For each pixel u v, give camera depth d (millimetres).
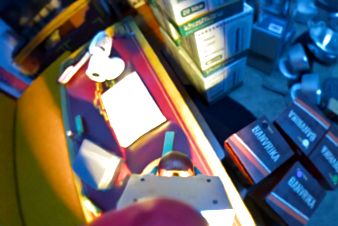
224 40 688
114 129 531
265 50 925
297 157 595
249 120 1048
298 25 1196
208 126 1112
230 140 591
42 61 1376
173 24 597
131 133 510
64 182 728
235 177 960
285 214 456
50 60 1420
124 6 1866
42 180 771
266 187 610
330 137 501
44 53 1346
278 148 552
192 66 922
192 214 78
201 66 794
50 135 863
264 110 1043
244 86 1135
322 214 709
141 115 523
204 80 872
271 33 797
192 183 214
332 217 674
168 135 490
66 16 1164
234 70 921
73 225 636
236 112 1088
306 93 791
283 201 476
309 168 548
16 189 797
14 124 1033
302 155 548
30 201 748
